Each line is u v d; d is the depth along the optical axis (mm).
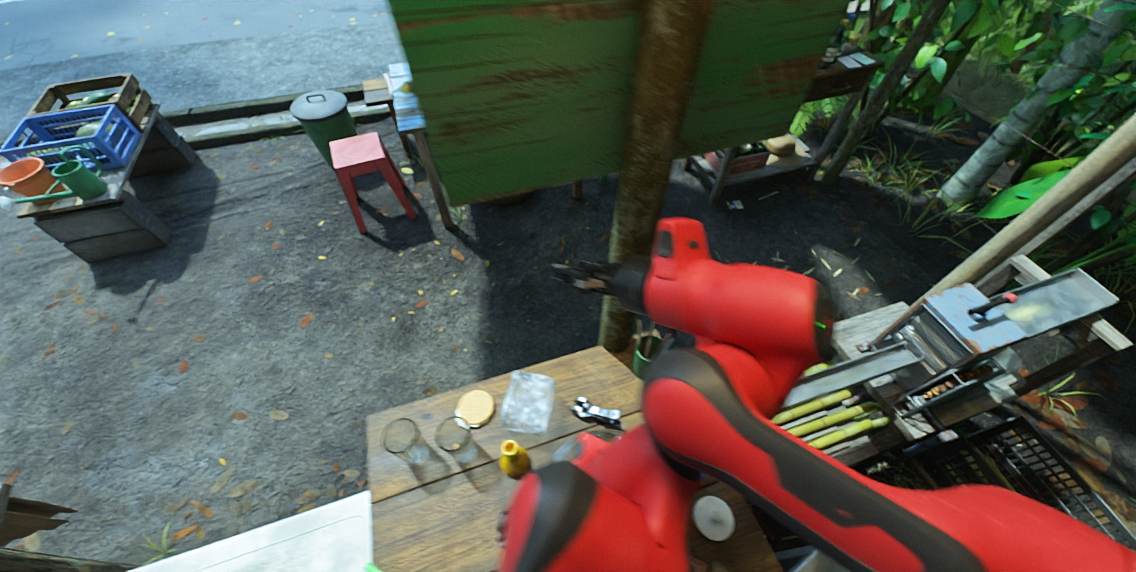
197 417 1860
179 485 1696
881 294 2311
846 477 301
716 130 712
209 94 3303
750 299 399
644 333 1115
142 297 2236
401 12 440
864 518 289
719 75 629
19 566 991
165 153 2773
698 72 613
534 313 2205
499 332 2133
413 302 2237
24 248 2429
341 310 2202
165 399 1907
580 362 1062
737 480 338
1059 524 282
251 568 965
